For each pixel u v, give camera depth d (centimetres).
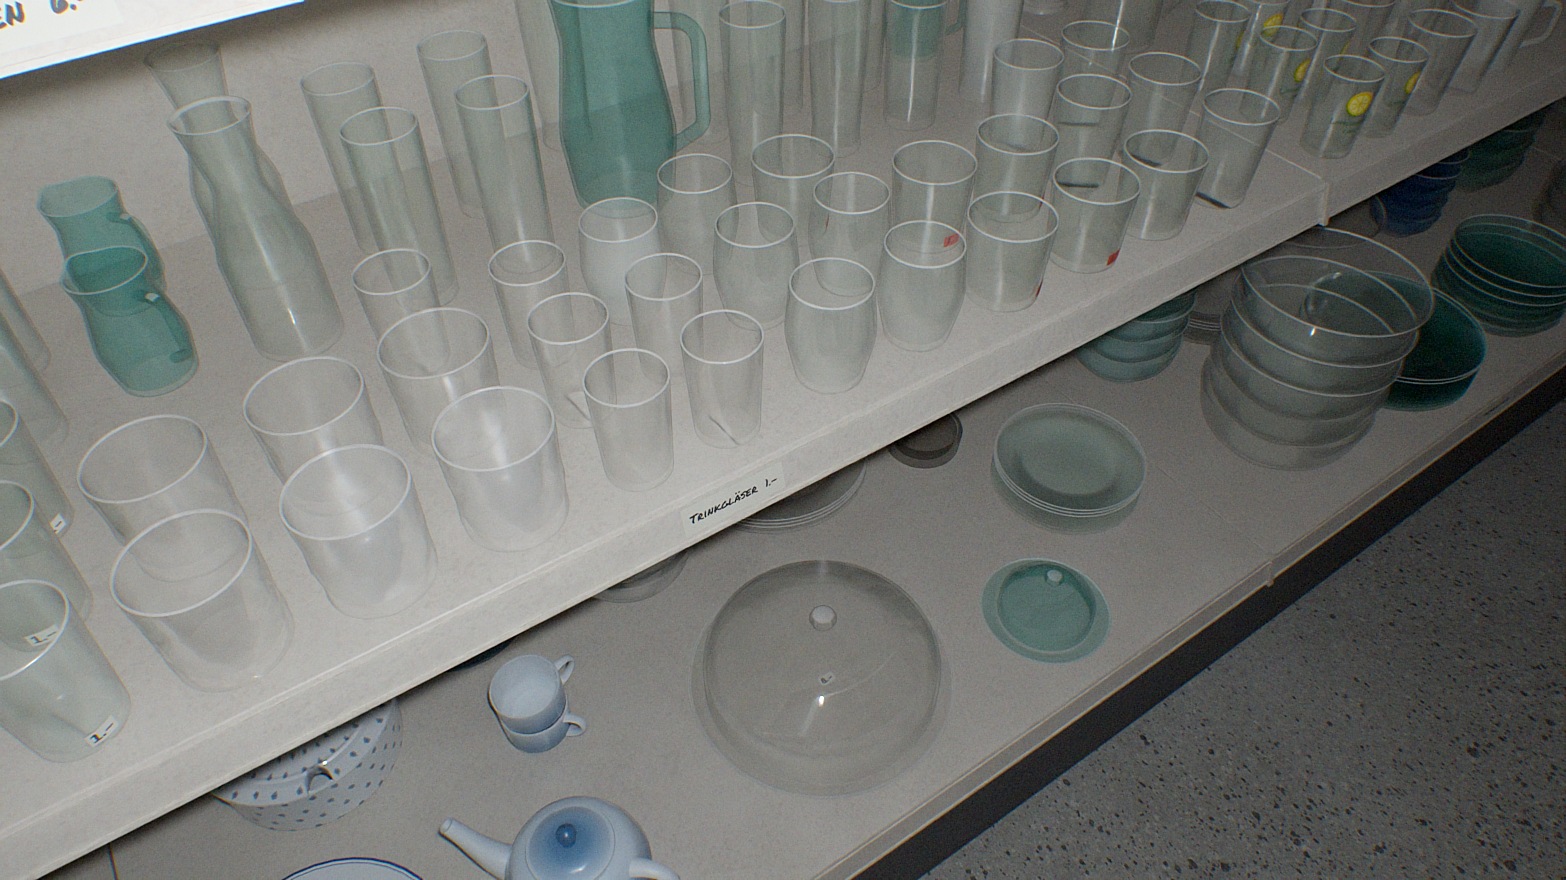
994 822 125.7
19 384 86.5
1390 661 142.2
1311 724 135.6
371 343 89.9
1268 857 123.2
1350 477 144.9
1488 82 123.3
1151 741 134.2
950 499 142.6
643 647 126.2
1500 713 136.2
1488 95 120.9
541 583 73.1
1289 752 132.8
